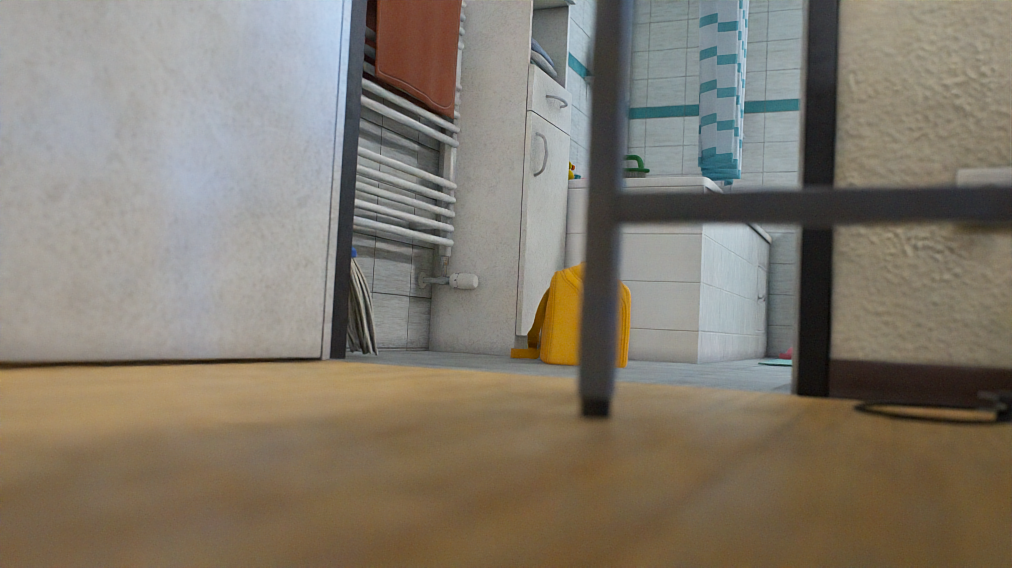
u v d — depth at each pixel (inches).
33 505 13.81
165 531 12.58
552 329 81.56
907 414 38.37
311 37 62.75
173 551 11.56
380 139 92.61
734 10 112.97
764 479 20.03
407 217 90.44
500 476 18.68
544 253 104.94
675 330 106.04
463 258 102.40
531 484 17.88
